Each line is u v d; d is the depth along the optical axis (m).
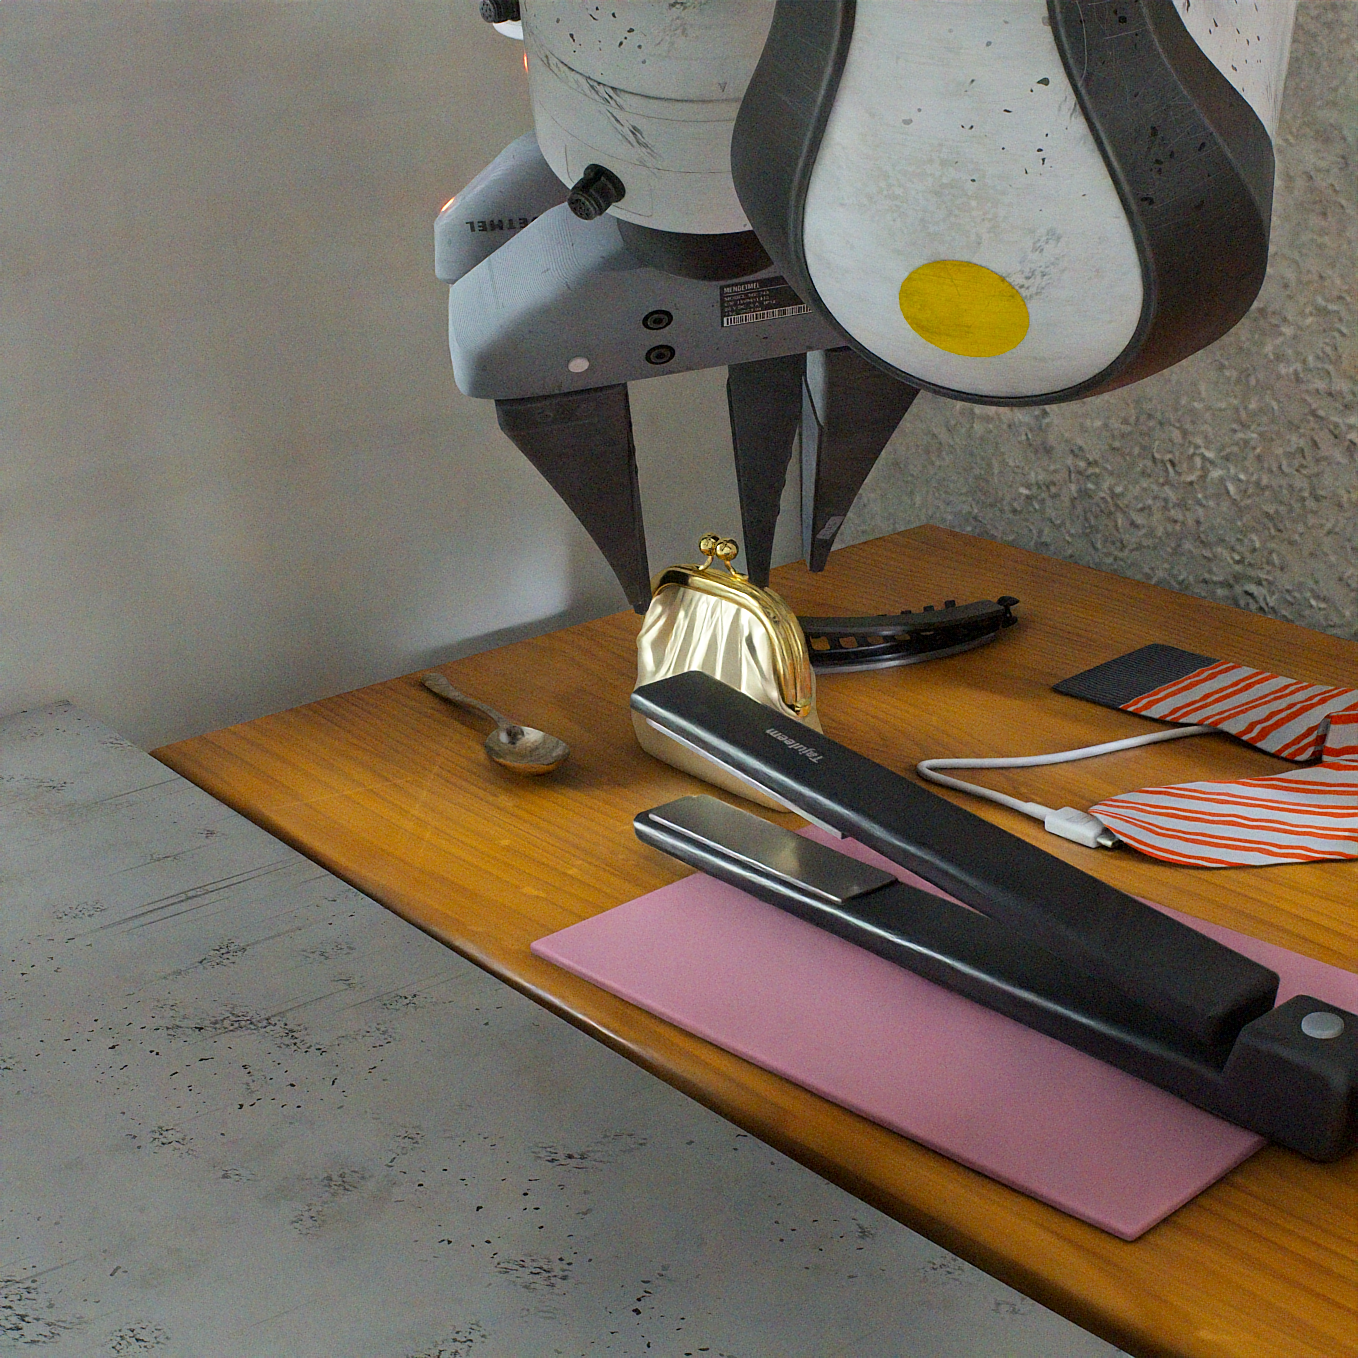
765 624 0.740
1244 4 0.375
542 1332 0.465
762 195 0.386
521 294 0.572
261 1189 0.522
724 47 0.465
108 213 0.880
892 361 0.400
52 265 0.870
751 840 0.694
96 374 0.896
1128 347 0.379
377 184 0.960
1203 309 0.377
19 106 0.841
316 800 0.785
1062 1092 0.565
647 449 1.098
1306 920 0.658
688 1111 0.552
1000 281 0.368
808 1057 0.590
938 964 0.618
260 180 0.922
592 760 0.811
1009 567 1.012
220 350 0.932
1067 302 0.369
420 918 0.694
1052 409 1.042
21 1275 0.486
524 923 0.685
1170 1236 0.505
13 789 0.775
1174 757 0.788
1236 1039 0.535
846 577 1.008
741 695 0.700
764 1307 0.471
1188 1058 0.550
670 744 0.783
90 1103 0.563
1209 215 0.360
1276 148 0.897
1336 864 0.694
